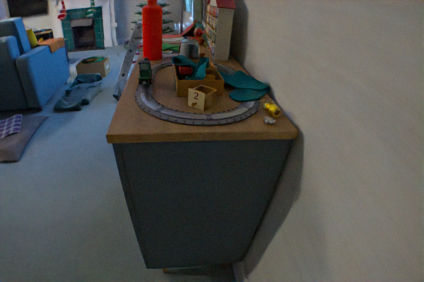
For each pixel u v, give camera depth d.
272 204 0.636
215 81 0.548
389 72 0.242
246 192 0.581
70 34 3.972
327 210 0.389
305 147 0.468
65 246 0.953
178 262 0.801
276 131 0.460
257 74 0.717
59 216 1.086
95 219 1.106
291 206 0.527
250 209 0.634
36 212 1.080
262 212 0.654
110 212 1.155
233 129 0.452
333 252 0.360
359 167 0.311
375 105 0.273
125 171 0.482
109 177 1.365
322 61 0.387
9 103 1.812
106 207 1.179
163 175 0.504
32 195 1.170
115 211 1.164
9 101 1.800
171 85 0.617
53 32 3.872
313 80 0.423
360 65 0.294
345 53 0.323
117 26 4.064
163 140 0.435
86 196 1.223
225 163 0.506
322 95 0.399
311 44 0.414
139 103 0.508
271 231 0.638
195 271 0.936
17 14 3.566
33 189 1.208
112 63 3.275
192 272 0.931
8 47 1.506
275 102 0.603
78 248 0.957
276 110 0.494
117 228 1.081
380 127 0.267
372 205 0.280
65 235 1.001
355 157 0.320
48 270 0.837
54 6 3.525
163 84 0.620
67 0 3.524
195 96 0.496
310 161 0.450
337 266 0.344
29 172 1.318
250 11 0.726
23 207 1.090
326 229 0.388
